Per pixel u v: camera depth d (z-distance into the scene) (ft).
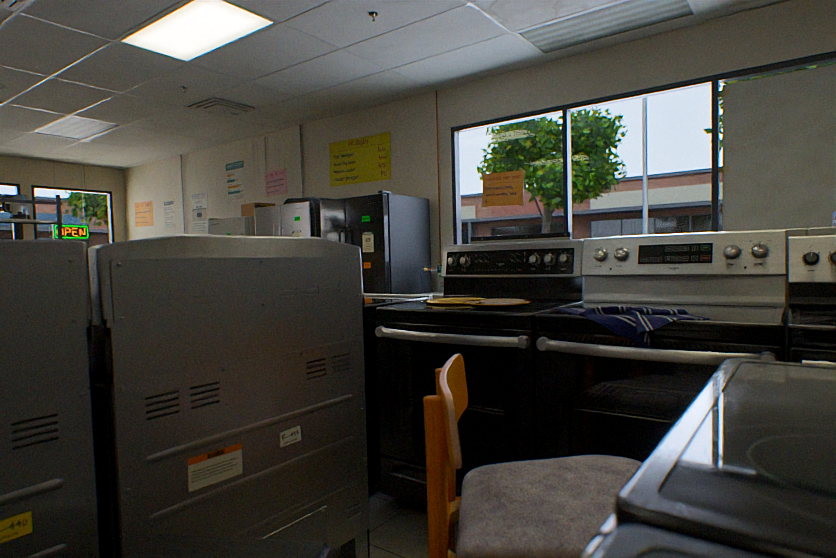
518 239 8.737
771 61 12.283
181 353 3.917
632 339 5.670
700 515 1.398
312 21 12.434
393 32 13.157
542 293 8.308
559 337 6.175
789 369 3.085
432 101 17.871
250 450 4.389
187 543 3.359
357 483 5.393
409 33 13.241
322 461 5.016
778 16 12.160
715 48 12.930
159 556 3.218
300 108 19.469
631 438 7.487
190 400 3.972
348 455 5.288
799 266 6.295
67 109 18.825
